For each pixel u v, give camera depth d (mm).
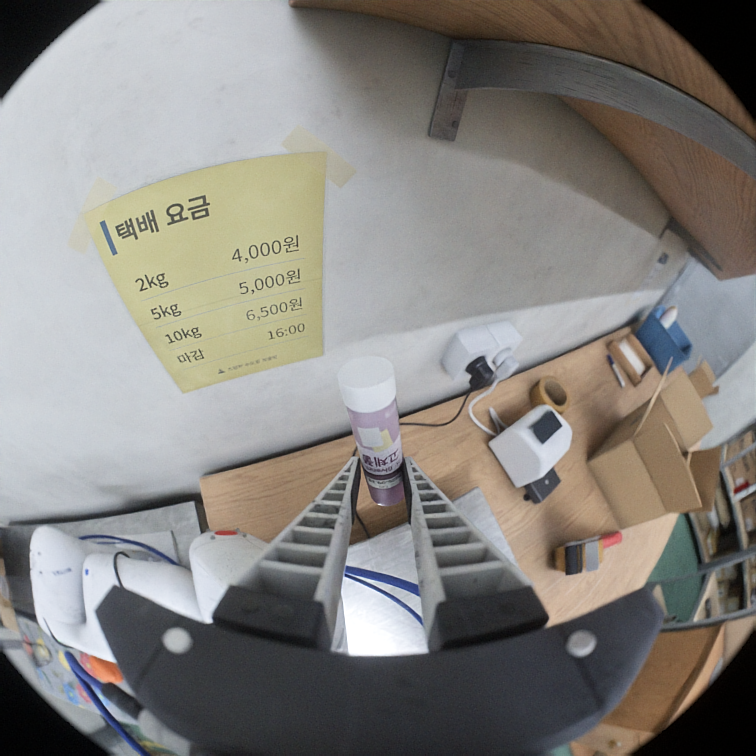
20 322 98
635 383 729
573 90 58
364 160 158
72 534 333
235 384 301
